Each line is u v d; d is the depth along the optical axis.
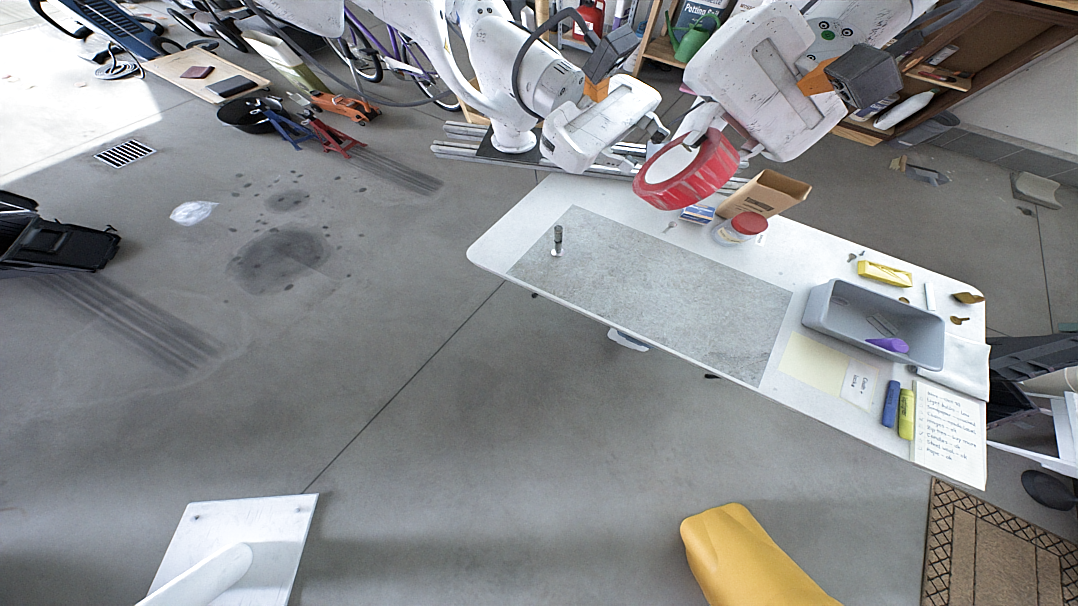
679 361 1.191
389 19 0.272
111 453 0.934
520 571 0.866
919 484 1.039
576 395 1.105
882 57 0.168
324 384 1.067
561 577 0.866
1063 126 1.645
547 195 0.665
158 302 1.167
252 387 1.048
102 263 1.216
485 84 0.491
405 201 1.485
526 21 1.112
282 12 0.254
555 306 1.269
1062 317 1.411
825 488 1.015
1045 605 0.902
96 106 1.661
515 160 0.656
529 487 0.963
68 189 1.389
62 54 1.860
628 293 0.561
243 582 0.811
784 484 1.013
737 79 0.222
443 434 1.017
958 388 0.508
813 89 0.223
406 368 1.111
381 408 1.042
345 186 1.505
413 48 2.153
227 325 1.143
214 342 1.110
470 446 1.006
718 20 1.657
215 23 1.810
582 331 1.224
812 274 0.610
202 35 2.042
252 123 1.658
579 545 0.902
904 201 1.722
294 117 1.724
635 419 1.079
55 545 0.829
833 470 1.043
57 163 1.456
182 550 0.833
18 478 0.892
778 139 0.276
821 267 0.620
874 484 1.030
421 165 1.608
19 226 1.117
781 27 0.193
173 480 0.913
